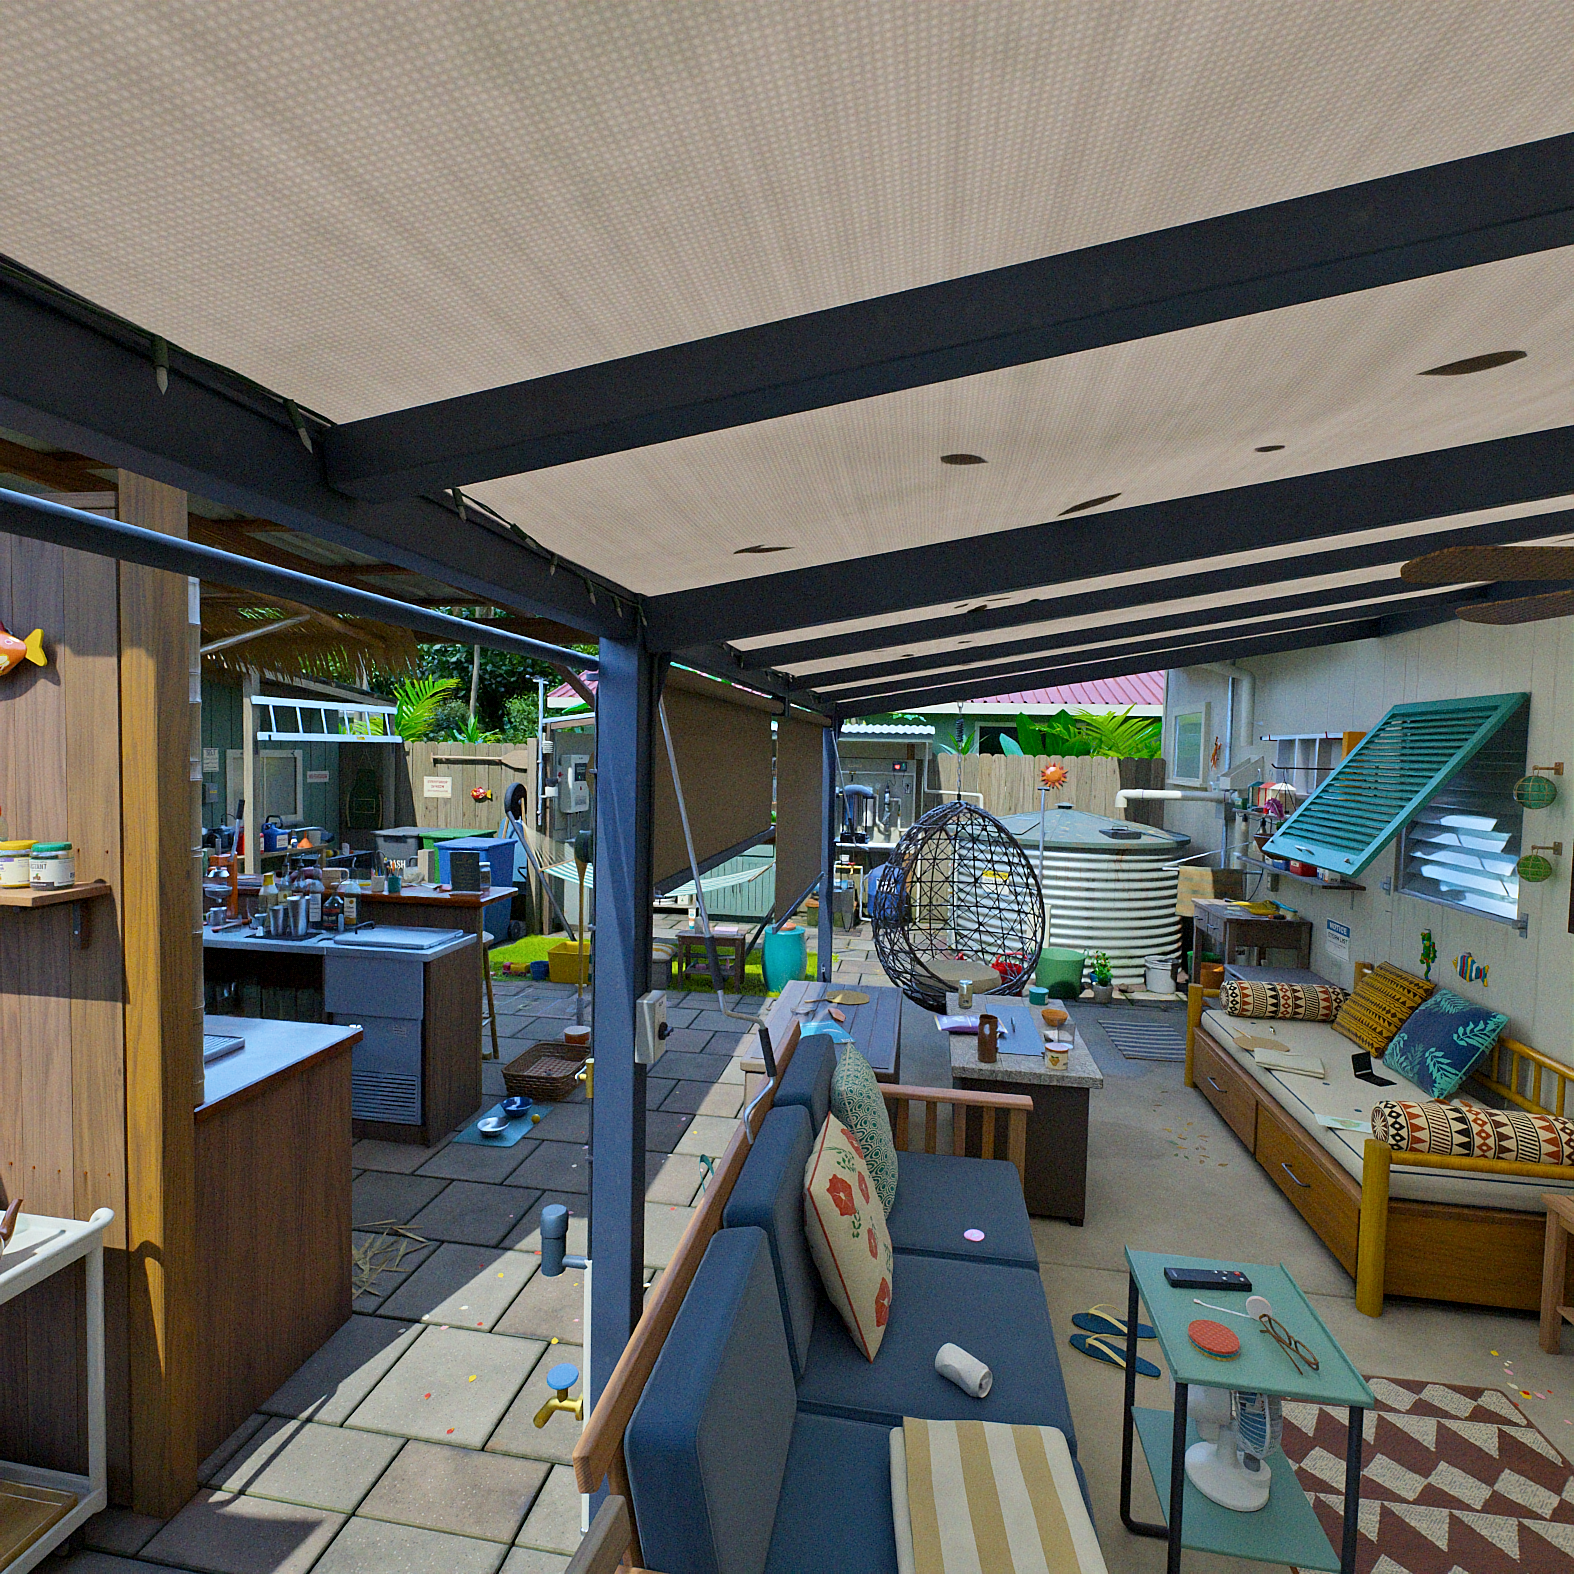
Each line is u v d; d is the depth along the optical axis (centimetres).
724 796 243.3
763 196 52.4
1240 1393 174.8
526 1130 388.9
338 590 87.2
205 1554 184.6
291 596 81.6
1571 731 310.2
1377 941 438.1
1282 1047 389.5
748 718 275.6
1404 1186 276.6
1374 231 59.3
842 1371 189.2
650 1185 343.7
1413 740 417.3
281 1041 246.4
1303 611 330.7
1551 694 320.7
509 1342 251.9
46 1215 193.7
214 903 427.0
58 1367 194.9
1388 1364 250.7
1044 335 64.5
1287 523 136.1
